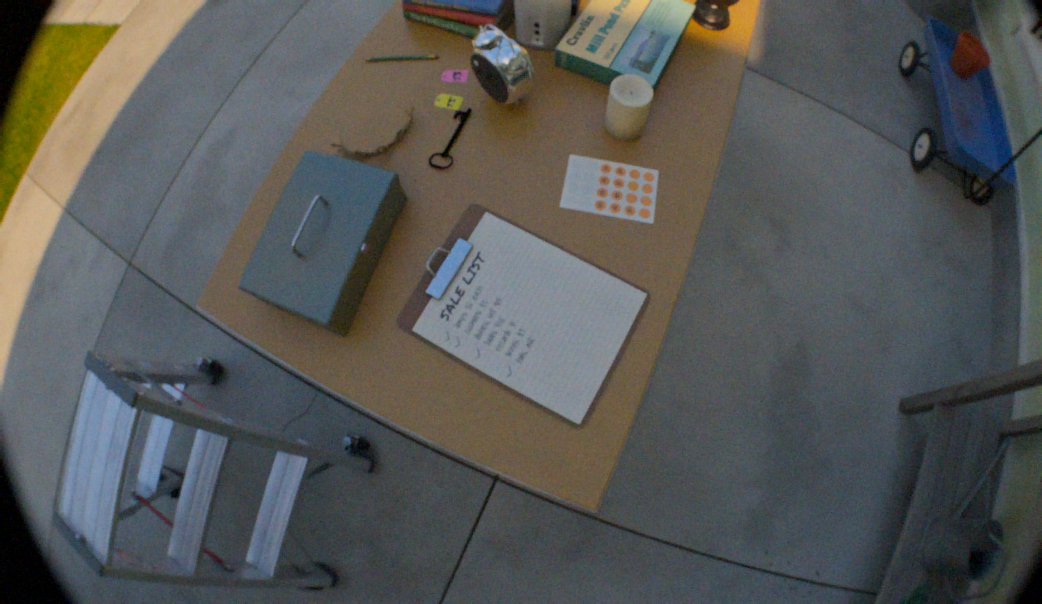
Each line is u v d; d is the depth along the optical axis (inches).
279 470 43.16
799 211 63.96
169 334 58.84
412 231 31.28
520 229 31.08
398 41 36.43
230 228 63.67
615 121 31.59
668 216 31.53
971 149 57.56
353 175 28.94
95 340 58.33
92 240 63.84
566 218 31.48
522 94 31.72
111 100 74.25
